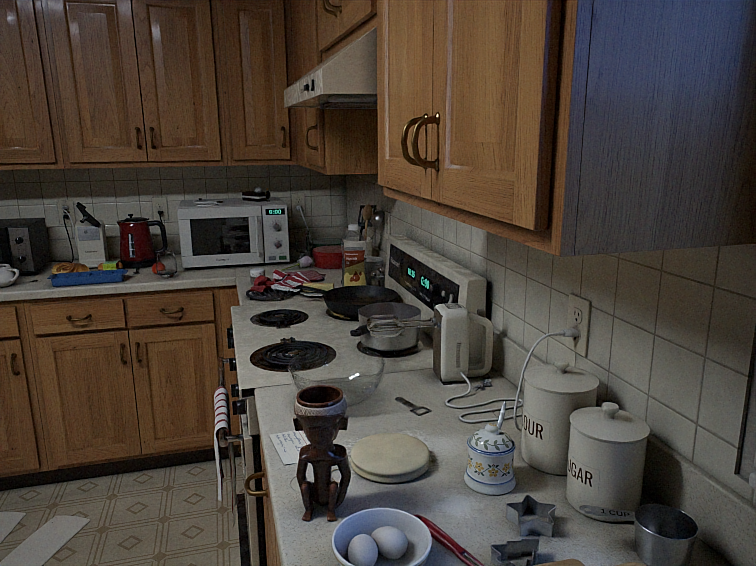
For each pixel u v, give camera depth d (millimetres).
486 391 1450
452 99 965
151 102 2672
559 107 695
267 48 2747
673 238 751
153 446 2718
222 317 2684
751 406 840
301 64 2426
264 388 1479
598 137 693
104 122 2645
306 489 970
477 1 840
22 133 2577
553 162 715
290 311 2074
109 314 2539
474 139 880
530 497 991
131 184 3023
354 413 1342
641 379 1045
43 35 2532
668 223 744
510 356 1490
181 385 2688
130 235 2800
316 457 974
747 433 850
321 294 2314
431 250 1964
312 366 1611
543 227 732
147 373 2637
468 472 1067
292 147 2890
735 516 855
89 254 2835
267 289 2347
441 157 1008
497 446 1027
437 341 1493
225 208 2731
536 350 1390
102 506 2564
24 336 2495
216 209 2722
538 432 1091
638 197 725
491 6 800
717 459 896
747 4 702
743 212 769
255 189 2929
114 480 2753
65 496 2639
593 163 699
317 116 2150
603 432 943
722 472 889
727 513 868
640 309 1034
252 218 2772
